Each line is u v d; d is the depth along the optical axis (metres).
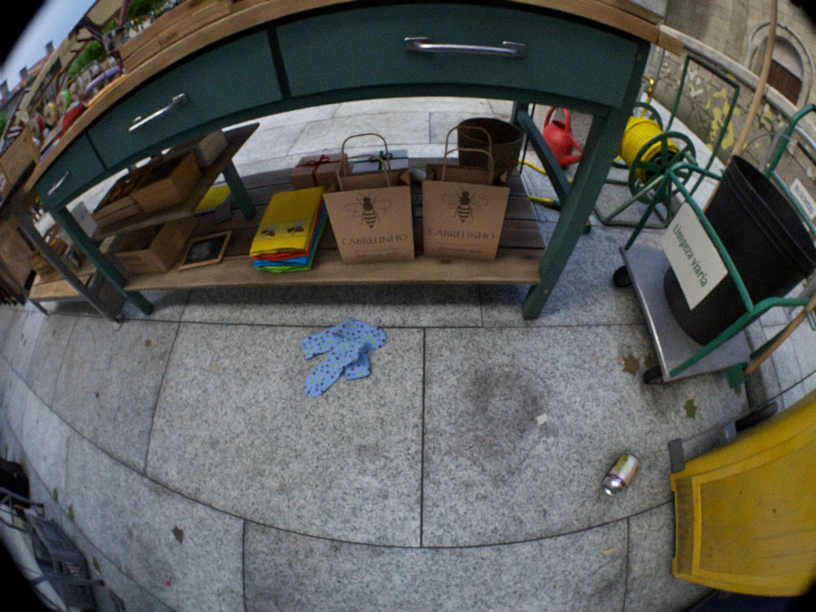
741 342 0.621
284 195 0.804
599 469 0.629
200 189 0.611
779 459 0.206
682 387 0.718
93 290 0.738
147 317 0.915
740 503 0.273
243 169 1.433
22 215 0.290
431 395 0.767
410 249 0.728
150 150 0.364
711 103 1.371
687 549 0.381
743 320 0.360
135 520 0.490
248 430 0.710
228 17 0.201
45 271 0.783
